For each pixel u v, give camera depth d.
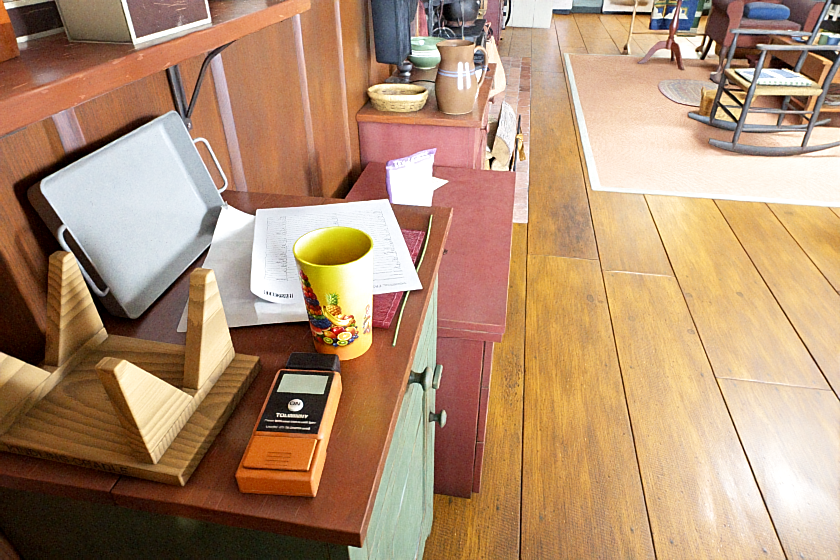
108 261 0.650
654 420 1.628
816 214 2.751
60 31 0.498
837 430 1.596
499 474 1.470
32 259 0.585
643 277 2.272
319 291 0.529
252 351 0.598
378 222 0.840
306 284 0.533
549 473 1.473
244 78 1.000
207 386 0.520
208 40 0.519
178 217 0.775
